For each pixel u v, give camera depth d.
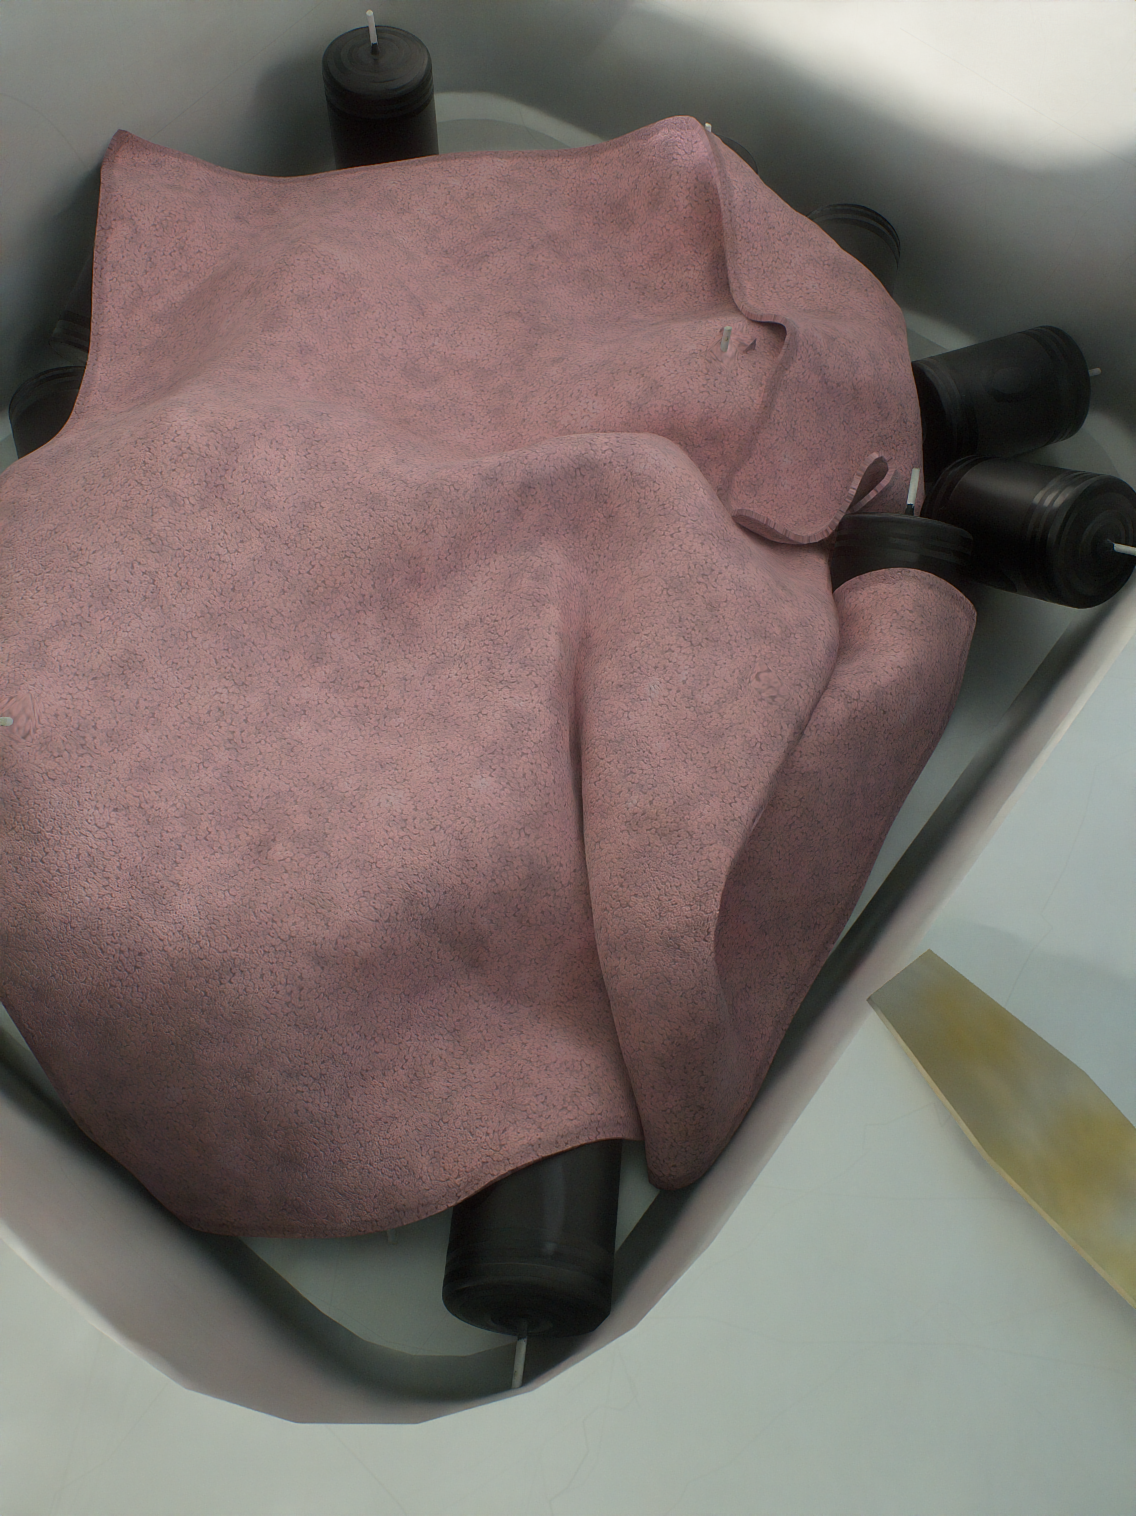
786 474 0.373
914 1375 0.153
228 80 0.423
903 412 0.384
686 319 0.394
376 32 0.436
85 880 0.276
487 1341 0.301
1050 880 0.181
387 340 0.385
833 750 0.318
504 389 0.380
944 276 0.434
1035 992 0.174
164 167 0.410
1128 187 0.377
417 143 0.445
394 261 0.402
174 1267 0.237
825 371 0.367
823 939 0.334
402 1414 0.187
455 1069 0.294
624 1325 0.155
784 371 0.362
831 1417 0.150
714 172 0.389
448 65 0.485
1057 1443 0.150
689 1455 0.148
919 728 0.336
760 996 0.328
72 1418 0.148
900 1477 0.148
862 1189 0.162
